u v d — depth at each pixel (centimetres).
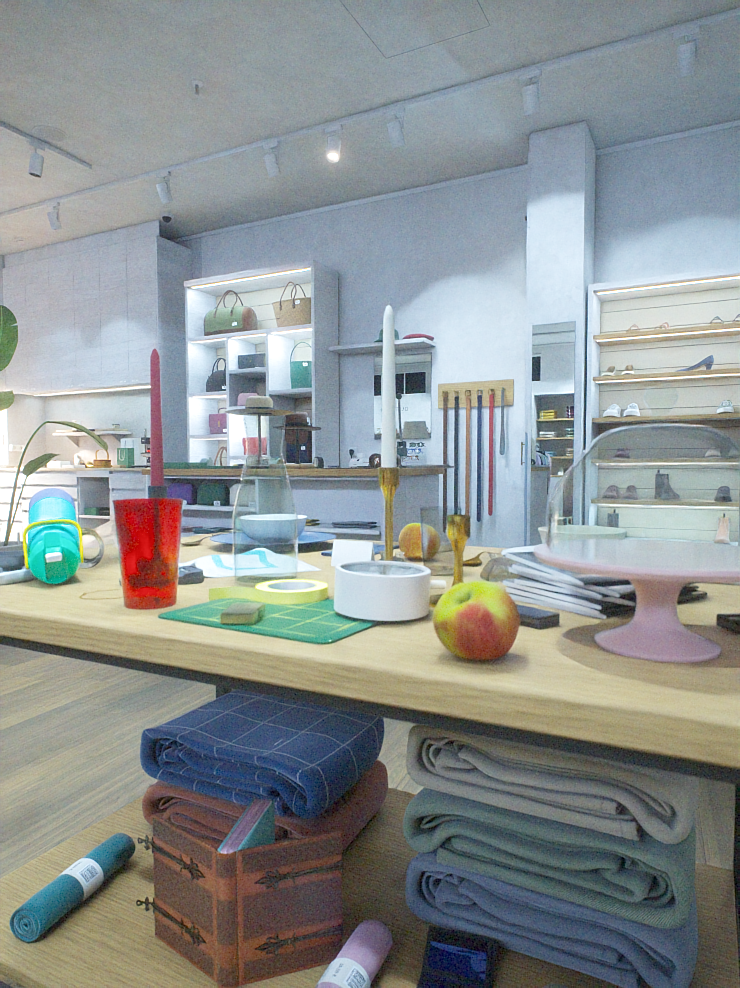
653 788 86.1
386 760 209.8
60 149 473.2
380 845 124.0
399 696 56.2
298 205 575.7
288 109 420.8
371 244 558.7
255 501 363.0
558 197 444.4
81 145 467.4
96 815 177.1
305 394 569.0
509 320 508.5
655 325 460.2
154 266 608.4
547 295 450.7
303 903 92.9
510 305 507.6
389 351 91.5
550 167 445.8
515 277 504.8
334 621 72.4
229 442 586.1
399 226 546.3
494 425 517.8
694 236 448.4
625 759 52.3
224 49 360.1
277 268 553.0
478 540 528.2
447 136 455.7
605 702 48.6
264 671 62.5
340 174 514.7
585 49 360.8
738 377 436.4
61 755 214.0
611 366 471.2
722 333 431.3
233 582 98.4
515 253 504.0
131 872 115.9
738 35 349.3
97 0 322.1
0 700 264.5
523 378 505.7
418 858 103.6
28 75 383.7
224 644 64.8
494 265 511.8
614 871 89.1
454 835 103.0
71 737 228.2
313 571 108.5
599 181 474.2
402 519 334.6
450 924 100.8
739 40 353.4
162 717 246.2
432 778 102.1
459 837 99.2
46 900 101.2
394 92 401.9
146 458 688.1
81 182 528.2
